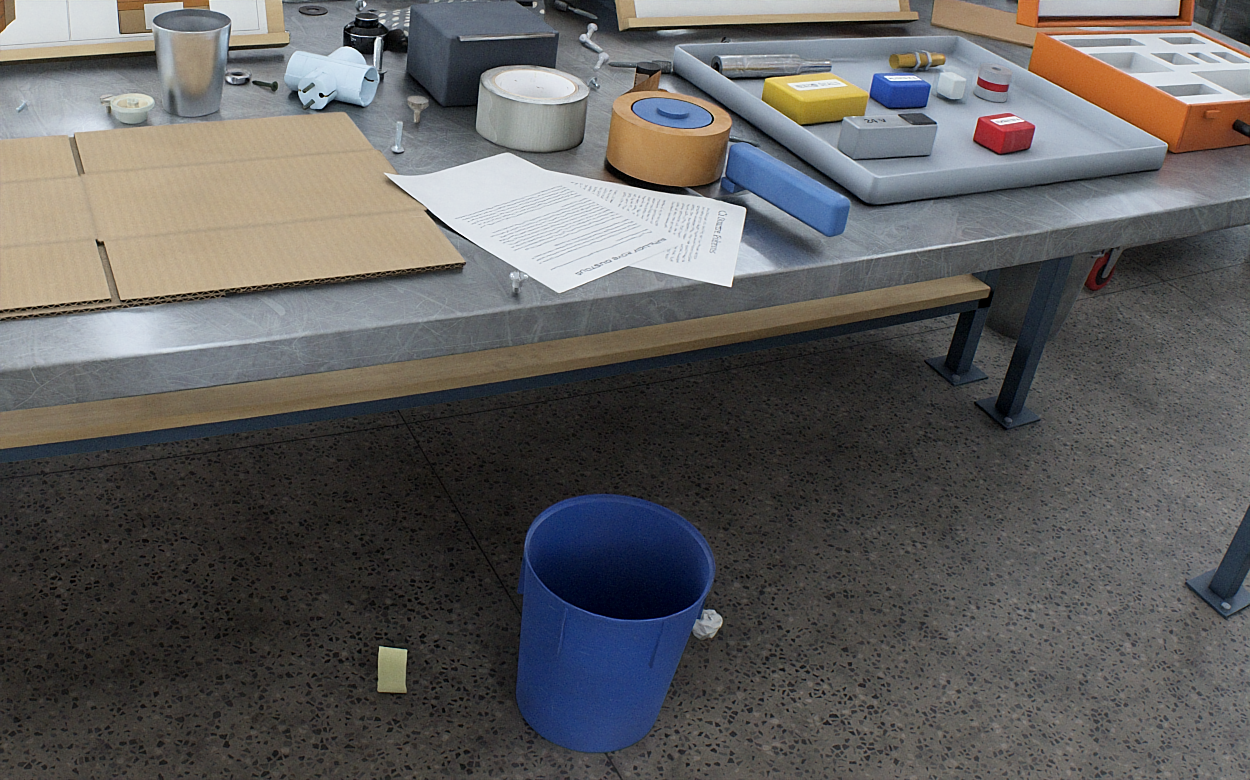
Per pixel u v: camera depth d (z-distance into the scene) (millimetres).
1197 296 2782
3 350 788
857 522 1980
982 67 1365
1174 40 1530
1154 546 1916
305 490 1996
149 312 845
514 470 2077
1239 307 2739
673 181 1075
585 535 1623
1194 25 1835
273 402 1835
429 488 2021
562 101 1127
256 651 1664
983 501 2035
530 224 1002
